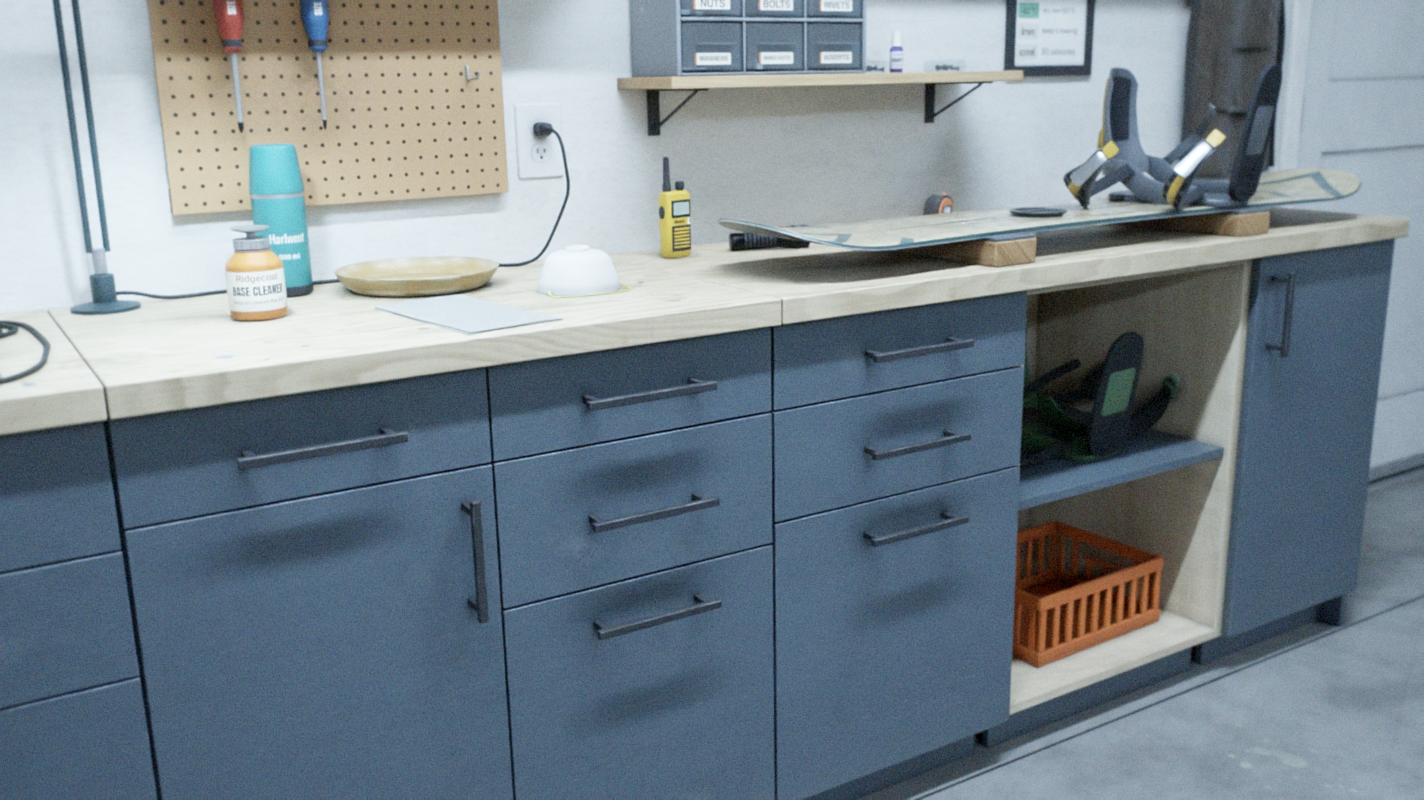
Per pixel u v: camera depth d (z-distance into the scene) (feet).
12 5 5.605
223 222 6.253
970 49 8.578
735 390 5.874
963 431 6.713
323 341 5.028
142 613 4.653
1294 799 7.084
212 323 5.452
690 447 5.803
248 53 6.088
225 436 4.686
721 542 6.004
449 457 5.179
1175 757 7.538
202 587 4.751
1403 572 10.219
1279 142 10.551
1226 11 9.551
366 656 5.157
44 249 5.860
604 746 5.876
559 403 5.399
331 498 4.948
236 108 6.009
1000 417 6.841
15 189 5.751
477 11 6.642
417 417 5.071
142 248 6.081
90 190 5.913
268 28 6.114
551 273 6.009
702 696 6.127
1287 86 10.426
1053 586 9.096
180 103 5.972
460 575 5.310
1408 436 12.552
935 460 6.646
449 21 6.574
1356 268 8.344
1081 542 9.293
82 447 4.434
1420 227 11.989
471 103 6.723
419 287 5.956
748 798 6.415
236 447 4.716
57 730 4.575
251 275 5.410
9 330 5.257
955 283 6.363
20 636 4.448
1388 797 7.086
